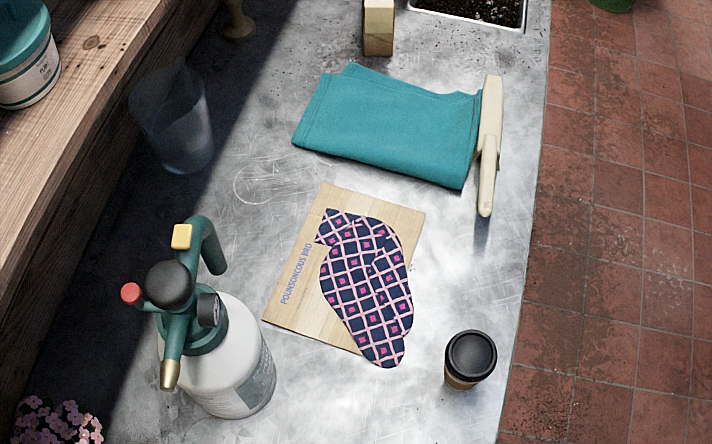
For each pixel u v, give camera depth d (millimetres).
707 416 1560
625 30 2405
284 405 763
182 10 1009
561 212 1940
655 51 2343
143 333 814
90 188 862
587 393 1630
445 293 838
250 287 849
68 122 456
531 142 968
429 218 899
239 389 649
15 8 432
